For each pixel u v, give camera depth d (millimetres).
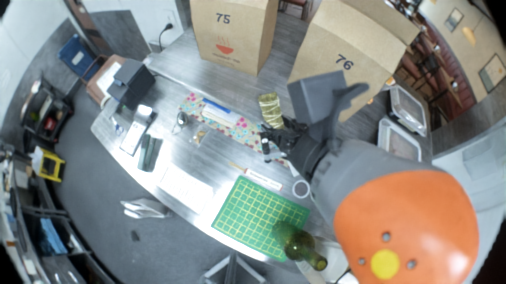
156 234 1139
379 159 111
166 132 612
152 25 627
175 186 532
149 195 1274
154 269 991
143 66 587
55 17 695
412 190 68
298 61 350
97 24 835
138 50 942
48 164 1001
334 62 290
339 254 311
